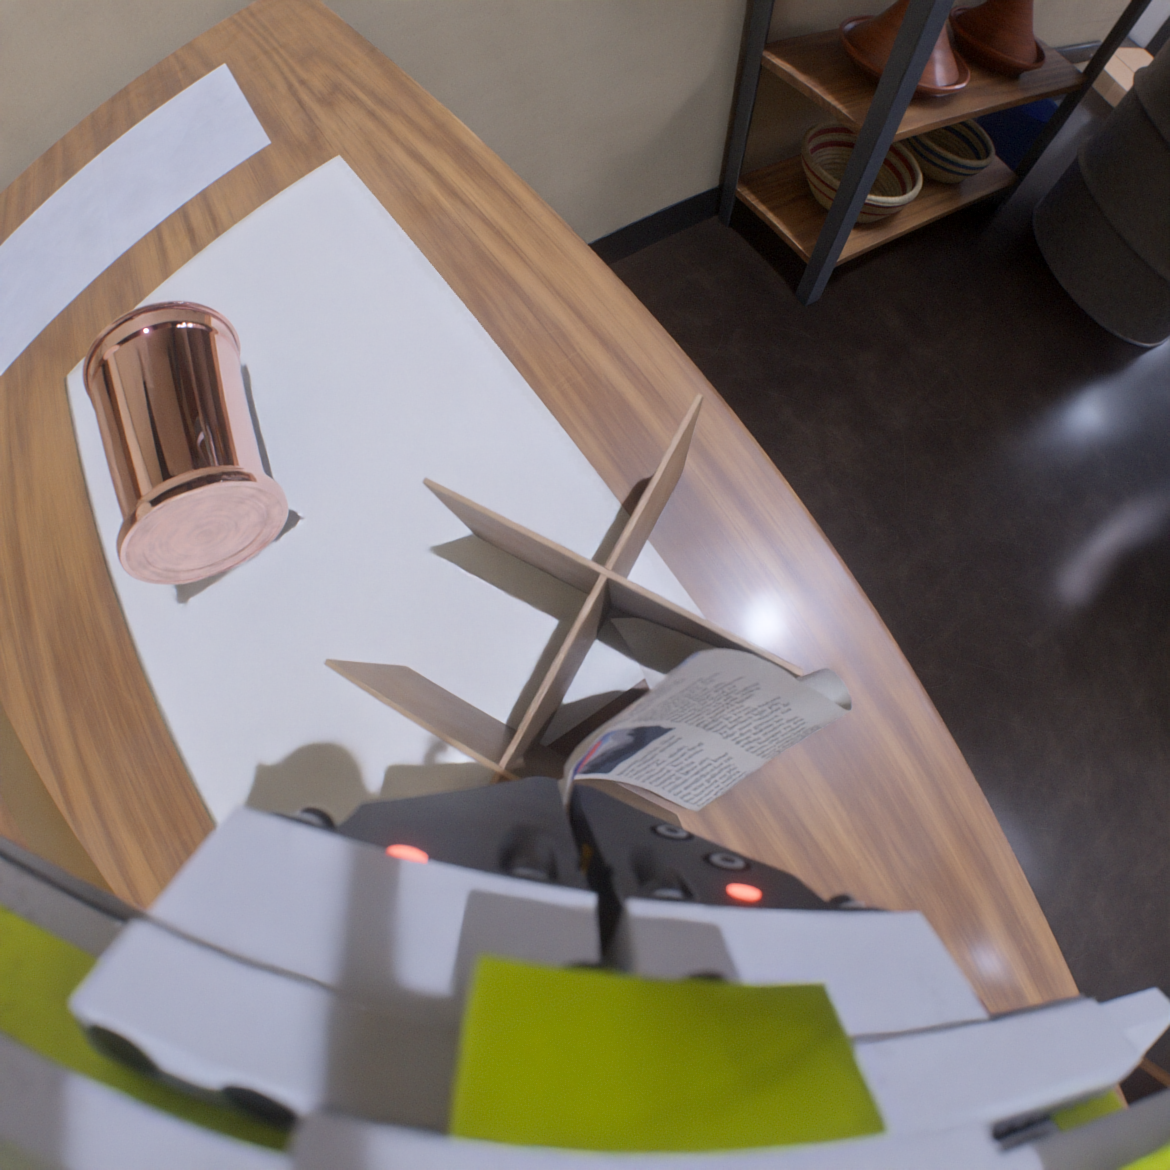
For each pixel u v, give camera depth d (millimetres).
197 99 329
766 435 1183
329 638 238
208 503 192
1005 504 1128
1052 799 1009
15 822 232
